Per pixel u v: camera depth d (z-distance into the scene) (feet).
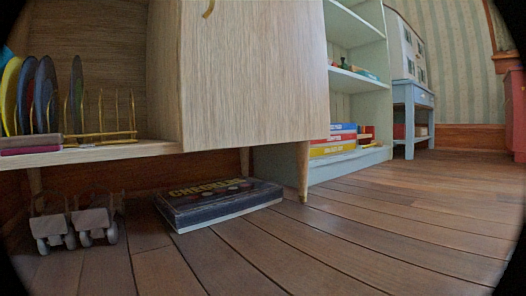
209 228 1.423
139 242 1.171
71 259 0.893
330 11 2.700
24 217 1.289
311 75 1.598
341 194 1.988
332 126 2.604
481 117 3.957
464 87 4.221
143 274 0.873
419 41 4.468
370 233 1.198
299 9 1.498
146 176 2.171
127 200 1.954
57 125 1.189
